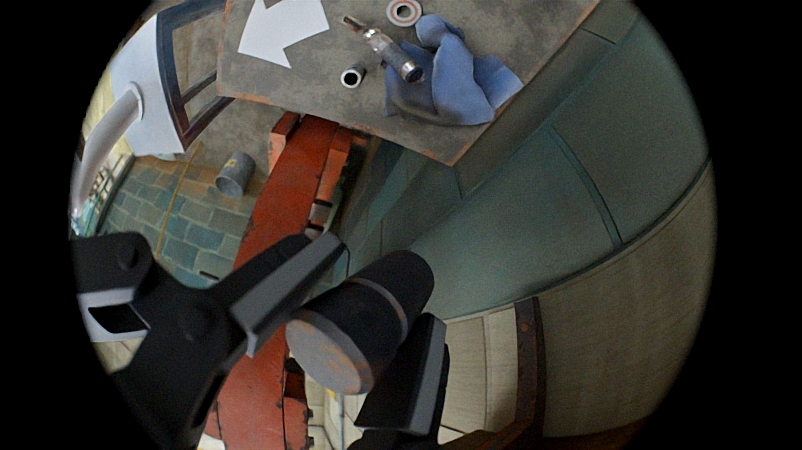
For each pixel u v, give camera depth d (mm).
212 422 92
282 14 133
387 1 139
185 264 1014
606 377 69
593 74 126
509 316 215
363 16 155
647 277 69
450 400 239
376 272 60
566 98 177
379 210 842
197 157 1314
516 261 232
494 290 252
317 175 388
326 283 1560
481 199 323
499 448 76
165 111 185
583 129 156
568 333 135
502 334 214
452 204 397
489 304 252
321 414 973
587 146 153
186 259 1036
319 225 665
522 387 133
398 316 51
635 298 76
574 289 147
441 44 148
